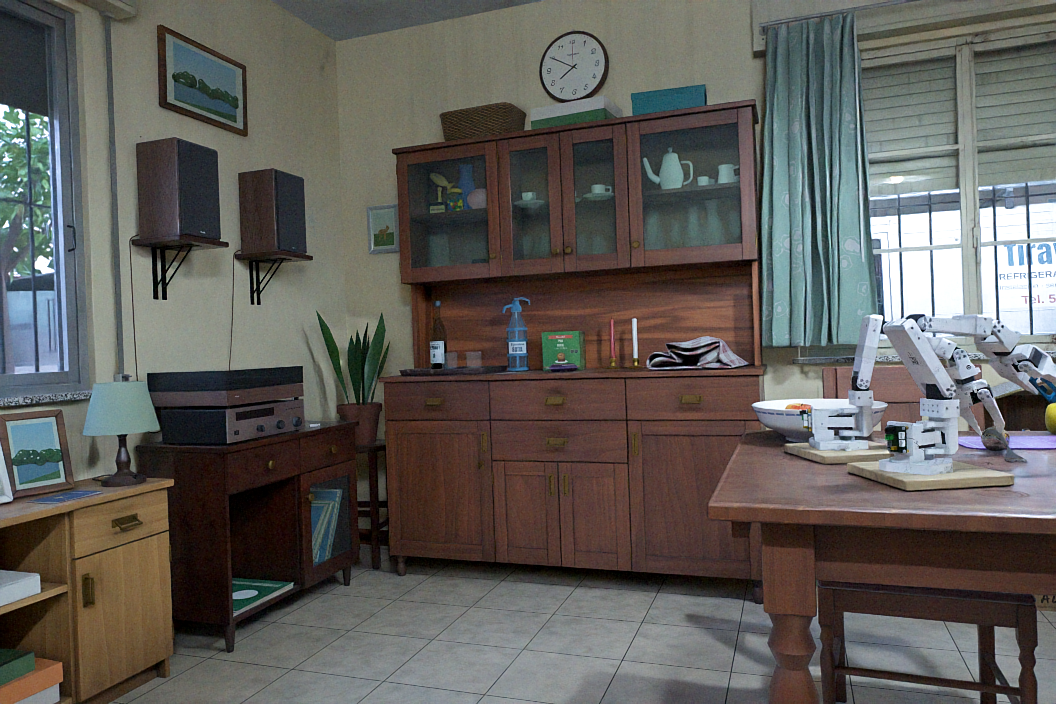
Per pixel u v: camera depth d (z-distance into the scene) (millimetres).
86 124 2497
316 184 3702
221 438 2522
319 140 3738
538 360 3526
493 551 3133
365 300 3869
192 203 2647
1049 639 2404
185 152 2624
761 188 3209
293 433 2815
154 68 2773
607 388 2958
